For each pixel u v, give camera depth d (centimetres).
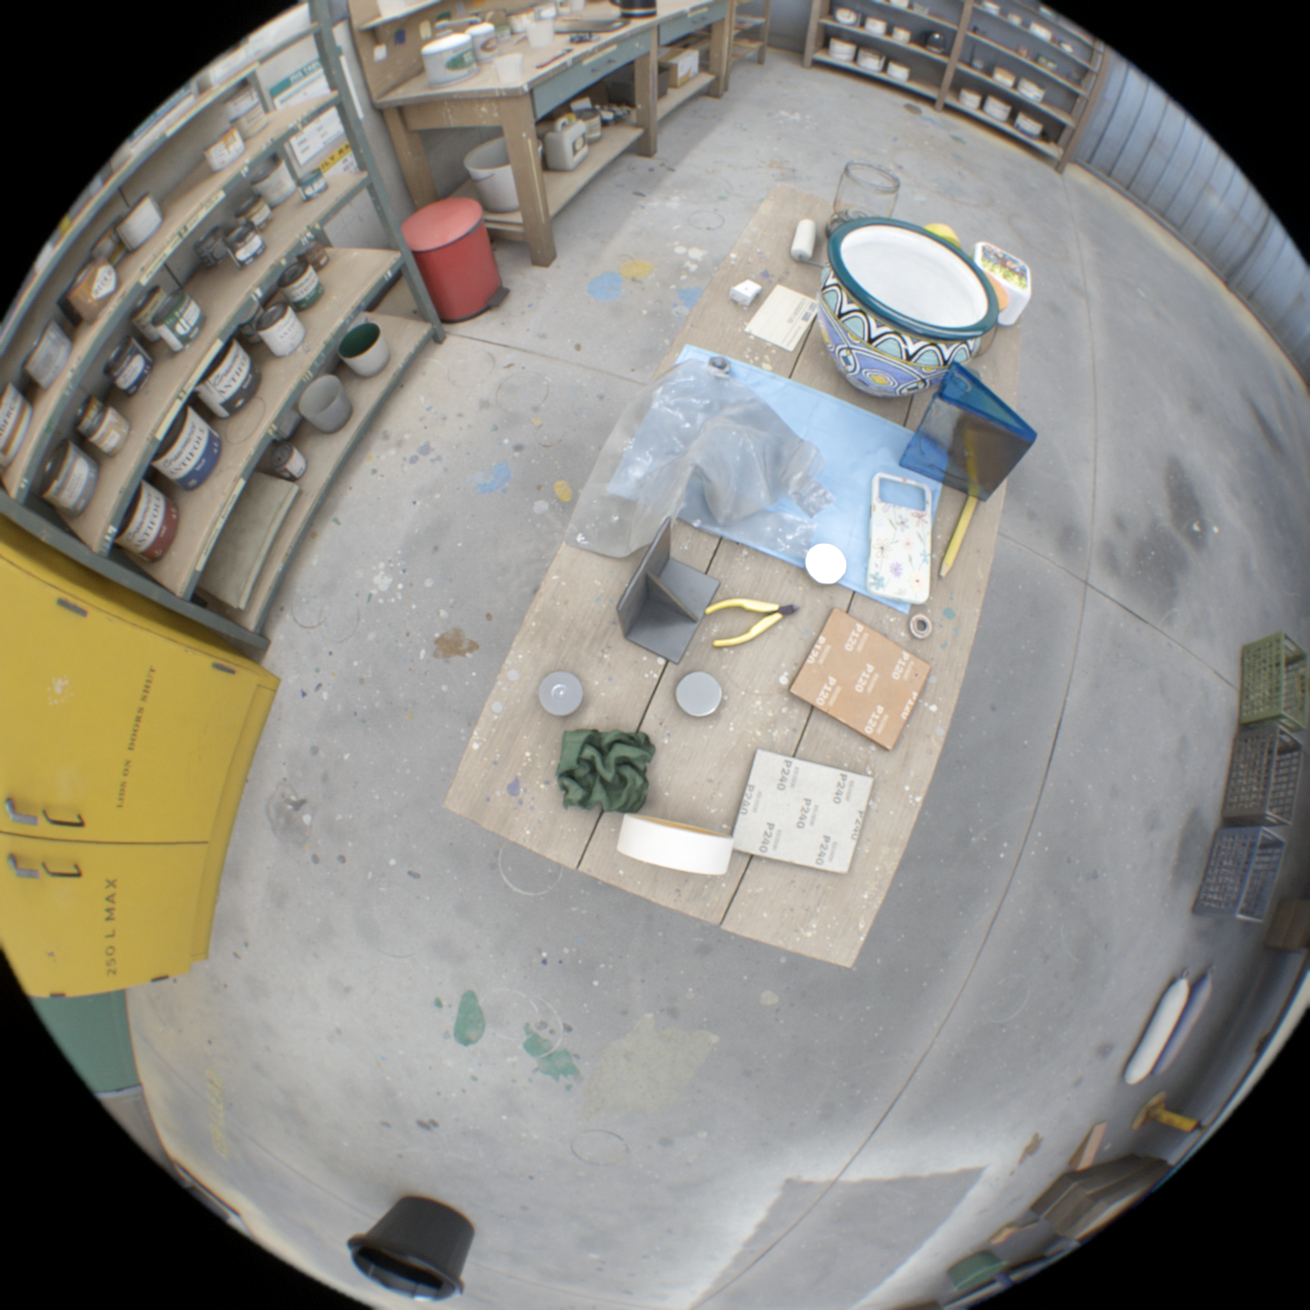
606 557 75.7
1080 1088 128.8
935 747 71.0
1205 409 195.6
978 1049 137.5
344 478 176.5
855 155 222.3
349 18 62.6
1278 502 186.8
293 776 155.4
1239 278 211.1
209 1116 115.9
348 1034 136.9
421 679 162.6
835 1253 113.7
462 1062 137.2
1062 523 176.1
